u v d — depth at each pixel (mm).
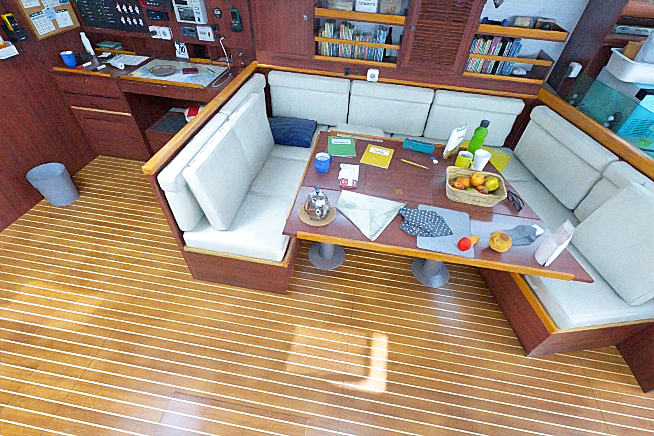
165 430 1452
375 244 1379
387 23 2166
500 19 2273
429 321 1920
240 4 2319
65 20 2459
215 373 1640
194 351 1715
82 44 2638
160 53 2779
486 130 1815
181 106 3039
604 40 1926
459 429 1518
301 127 2480
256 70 2507
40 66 2335
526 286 1727
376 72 2350
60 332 1750
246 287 2011
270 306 1935
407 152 1963
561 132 2026
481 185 1643
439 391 1636
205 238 1735
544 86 2424
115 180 2722
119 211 2454
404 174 1789
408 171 1813
